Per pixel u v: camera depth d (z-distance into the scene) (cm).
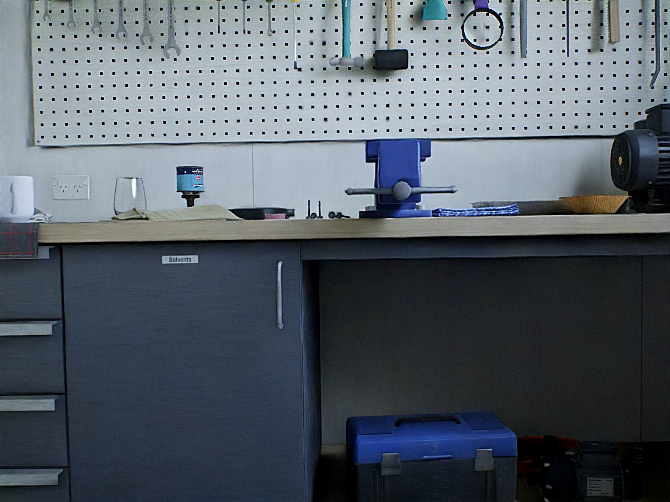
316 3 208.0
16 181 147.6
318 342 205.9
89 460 145.2
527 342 214.4
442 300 214.3
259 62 209.3
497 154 211.5
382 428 169.4
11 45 213.1
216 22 208.9
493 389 215.4
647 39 206.4
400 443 162.2
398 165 130.2
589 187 211.4
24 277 143.5
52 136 211.9
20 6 212.4
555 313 213.7
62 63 210.6
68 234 139.7
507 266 213.3
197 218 146.9
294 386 143.4
